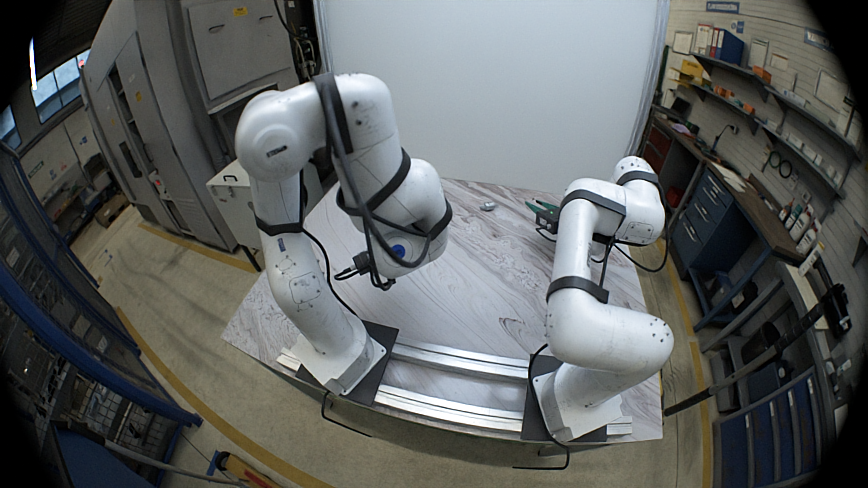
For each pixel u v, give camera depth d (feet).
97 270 5.950
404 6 2.017
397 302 2.152
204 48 3.534
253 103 0.649
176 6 1.948
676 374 3.486
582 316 0.803
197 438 2.873
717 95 3.785
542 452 2.944
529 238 2.623
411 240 1.237
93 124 4.062
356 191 0.580
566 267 0.933
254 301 2.153
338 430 3.469
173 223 6.508
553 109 2.457
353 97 0.679
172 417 2.556
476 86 2.523
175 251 6.597
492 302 2.117
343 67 2.642
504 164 3.106
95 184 8.094
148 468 1.763
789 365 1.531
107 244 7.331
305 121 0.651
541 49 2.042
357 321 1.589
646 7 1.289
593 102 2.244
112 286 5.349
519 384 1.621
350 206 0.996
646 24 1.419
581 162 2.773
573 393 1.129
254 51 4.996
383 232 1.089
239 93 5.179
